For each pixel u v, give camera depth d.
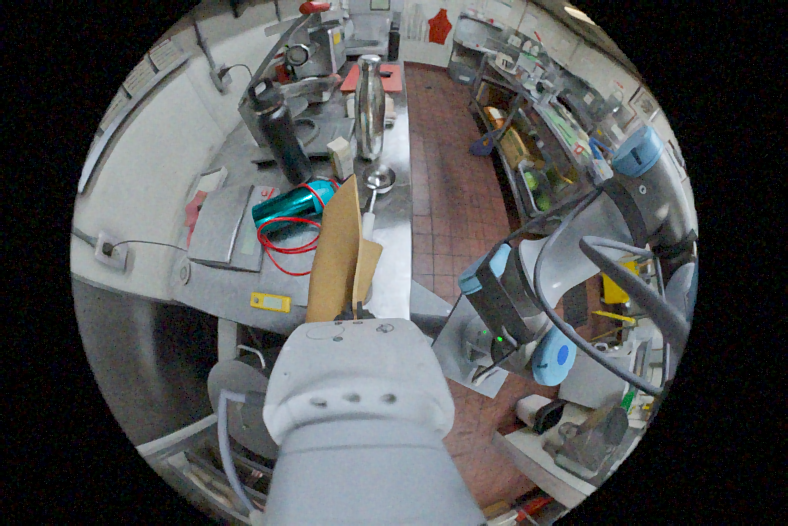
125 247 0.134
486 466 0.786
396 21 1.166
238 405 0.258
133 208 0.157
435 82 2.226
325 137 0.432
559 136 0.659
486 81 2.458
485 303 0.196
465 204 1.471
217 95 0.331
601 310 1.231
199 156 0.382
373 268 0.326
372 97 0.267
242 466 0.216
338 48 0.495
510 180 1.322
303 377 0.067
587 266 0.102
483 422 0.962
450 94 2.101
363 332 0.116
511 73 0.955
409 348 0.096
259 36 0.304
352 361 0.081
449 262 1.320
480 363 0.285
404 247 0.382
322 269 0.284
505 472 0.715
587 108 1.199
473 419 0.976
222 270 0.348
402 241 0.386
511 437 0.757
